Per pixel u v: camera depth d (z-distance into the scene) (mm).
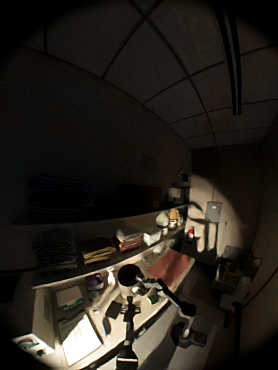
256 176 1179
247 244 1168
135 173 1040
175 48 295
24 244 324
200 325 300
